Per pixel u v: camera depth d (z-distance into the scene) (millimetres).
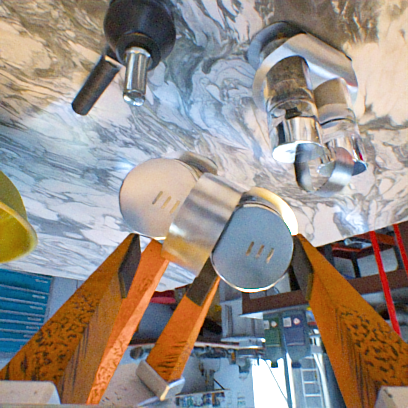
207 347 4096
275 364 1499
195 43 294
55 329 100
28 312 2674
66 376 87
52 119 379
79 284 3805
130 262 145
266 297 1547
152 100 355
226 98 354
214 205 129
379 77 332
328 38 291
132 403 204
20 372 85
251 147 434
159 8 228
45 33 282
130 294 168
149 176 157
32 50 297
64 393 86
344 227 690
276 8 266
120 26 228
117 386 212
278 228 153
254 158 456
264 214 154
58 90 340
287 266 150
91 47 295
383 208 609
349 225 680
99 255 829
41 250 787
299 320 1453
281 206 210
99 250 794
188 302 230
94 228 671
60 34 283
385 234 2708
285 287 5056
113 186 519
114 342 161
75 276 1008
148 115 376
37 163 458
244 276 150
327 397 8075
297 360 1426
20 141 414
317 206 597
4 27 277
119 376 232
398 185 532
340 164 239
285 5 264
